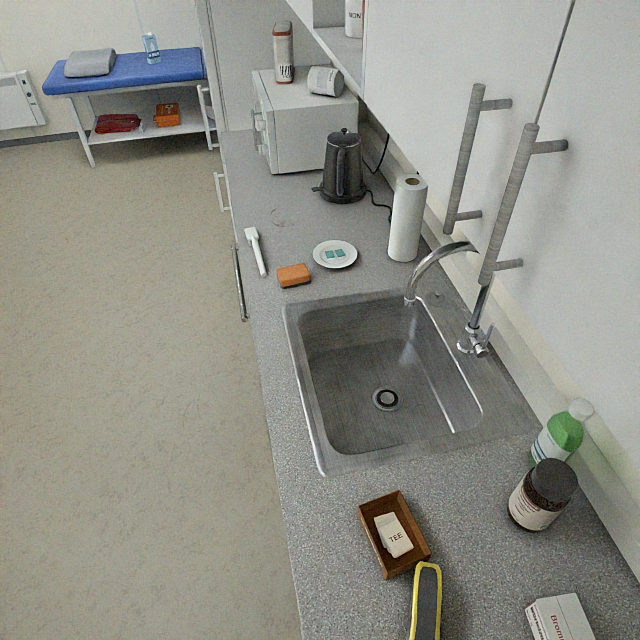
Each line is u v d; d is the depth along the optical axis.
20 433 2.078
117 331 2.517
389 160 1.824
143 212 3.339
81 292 2.743
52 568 1.678
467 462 0.994
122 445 2.034
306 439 1.038
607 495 0.877
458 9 0.507
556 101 0.384
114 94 4.046
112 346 2.441
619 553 0.858
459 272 1.346
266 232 1.594
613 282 0.357
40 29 3.585
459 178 0.491
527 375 1.084
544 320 0.453
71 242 3.096
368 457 1.003
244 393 2.223
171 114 3.812
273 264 1.472
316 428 1.055
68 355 2.400
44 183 3.662
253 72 1.961
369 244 1.540
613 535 0.874
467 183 0.557
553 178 0.405
